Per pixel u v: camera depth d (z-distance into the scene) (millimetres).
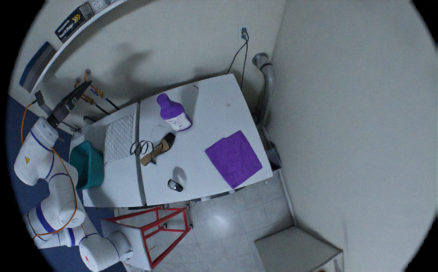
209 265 1067
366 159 368
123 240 404
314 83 624
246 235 1240
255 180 591
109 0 181
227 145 654
